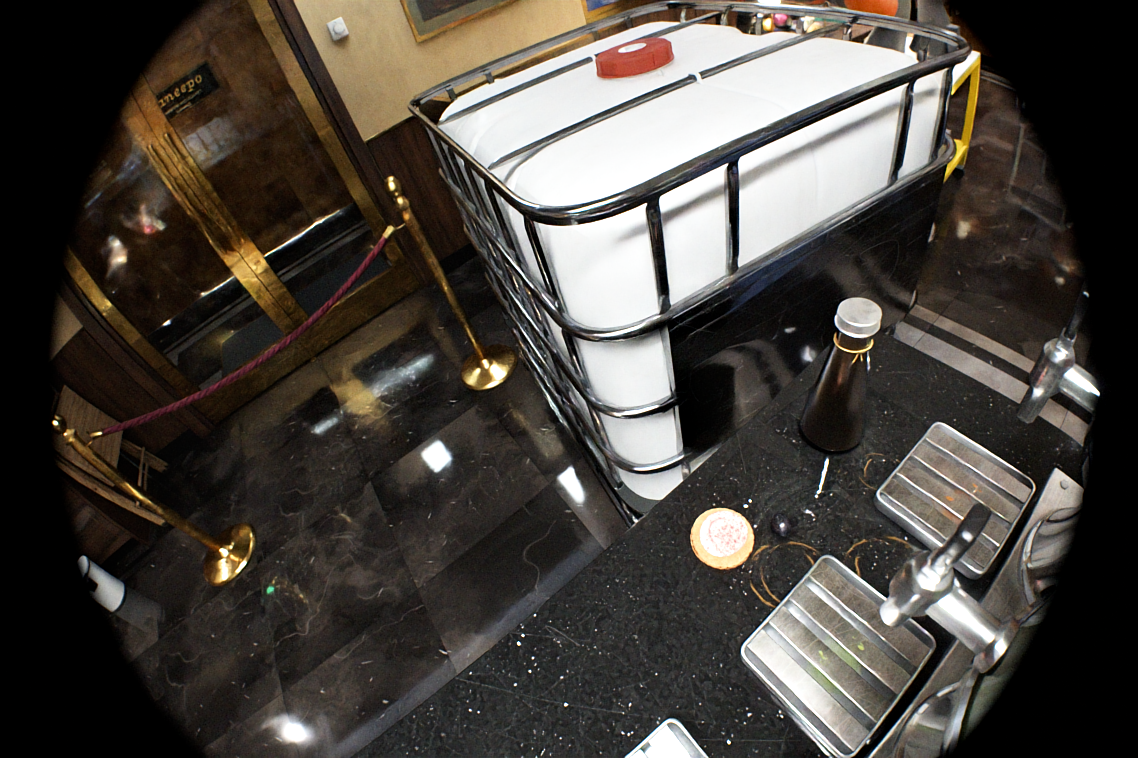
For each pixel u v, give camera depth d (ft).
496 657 1.731
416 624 4.922
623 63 3.339
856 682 1.312
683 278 2.502
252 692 4.758
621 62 3.340
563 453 5.956
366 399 7.748
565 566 4.958
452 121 4.202
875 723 1.235
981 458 1.642
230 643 5.254
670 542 1.864
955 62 2.339
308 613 5.314
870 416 1.986
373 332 9.097
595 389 3.273
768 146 2.393
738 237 2.404
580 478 5.643
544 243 2.468
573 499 5.476
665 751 1.335
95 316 6.313
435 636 4.783
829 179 2.570
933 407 1.923
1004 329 5.363
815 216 2.694
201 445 8.203
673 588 1.741
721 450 2.080
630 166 2.376
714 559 1.732
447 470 6.268
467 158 2.760
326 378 8.483
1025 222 6.499
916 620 1.427
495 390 7.072
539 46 4.931
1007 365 5.029
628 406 3.032
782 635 1.473
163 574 6.286
